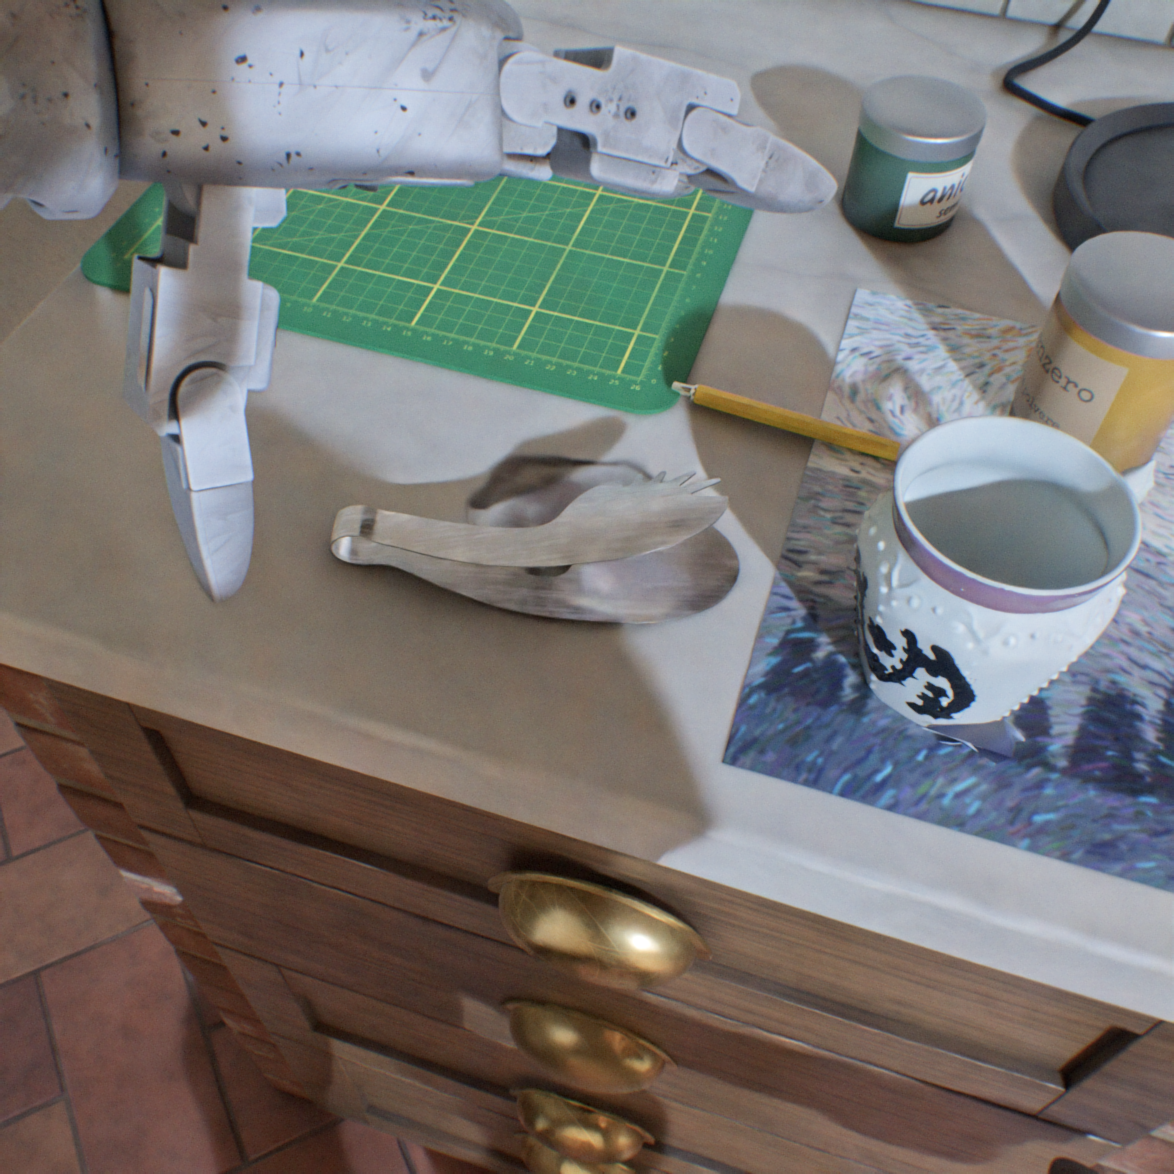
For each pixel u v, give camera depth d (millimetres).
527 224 583
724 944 511
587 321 538
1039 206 605
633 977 488
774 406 495
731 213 592
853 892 383
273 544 456
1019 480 396
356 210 588
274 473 479
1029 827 385
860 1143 644
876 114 547
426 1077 852
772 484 480
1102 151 612
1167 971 359
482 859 525
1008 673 357
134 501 469
